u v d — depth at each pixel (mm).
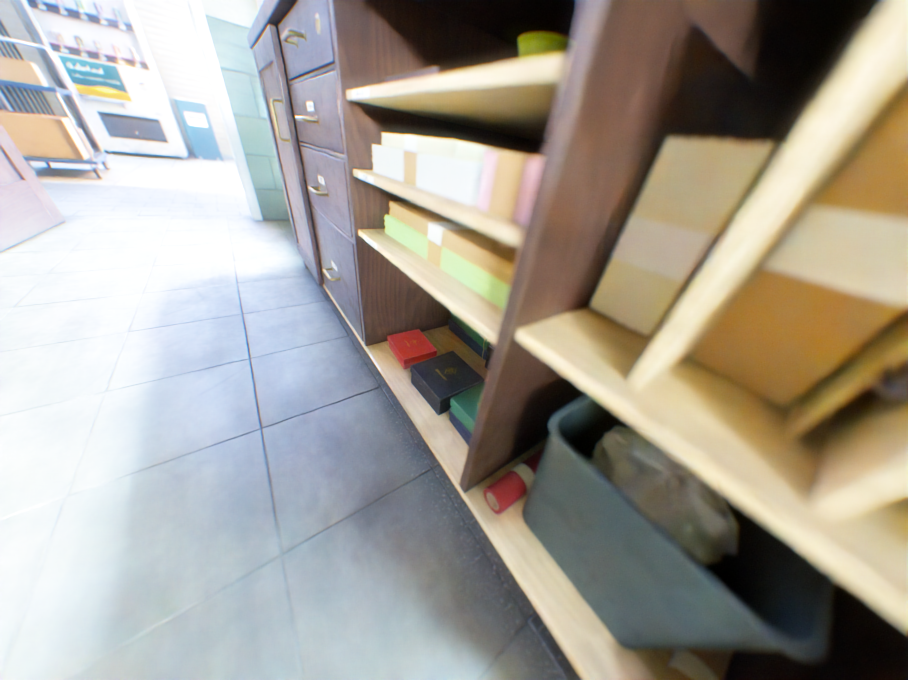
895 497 192
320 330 1104
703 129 314
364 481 641
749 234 170
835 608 317
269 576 487
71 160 2486
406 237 606
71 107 3977
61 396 723
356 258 725
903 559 158
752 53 288
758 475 193
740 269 210
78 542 492
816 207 214
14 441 617
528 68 228
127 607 436
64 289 1115
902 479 148
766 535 373
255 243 1796
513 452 589
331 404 813
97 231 1635
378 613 466
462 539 570
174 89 4436
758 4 251
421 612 474
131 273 1285
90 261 1330
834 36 378
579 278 338
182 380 815
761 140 431
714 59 257
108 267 1304
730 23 243
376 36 513
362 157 605
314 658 418
